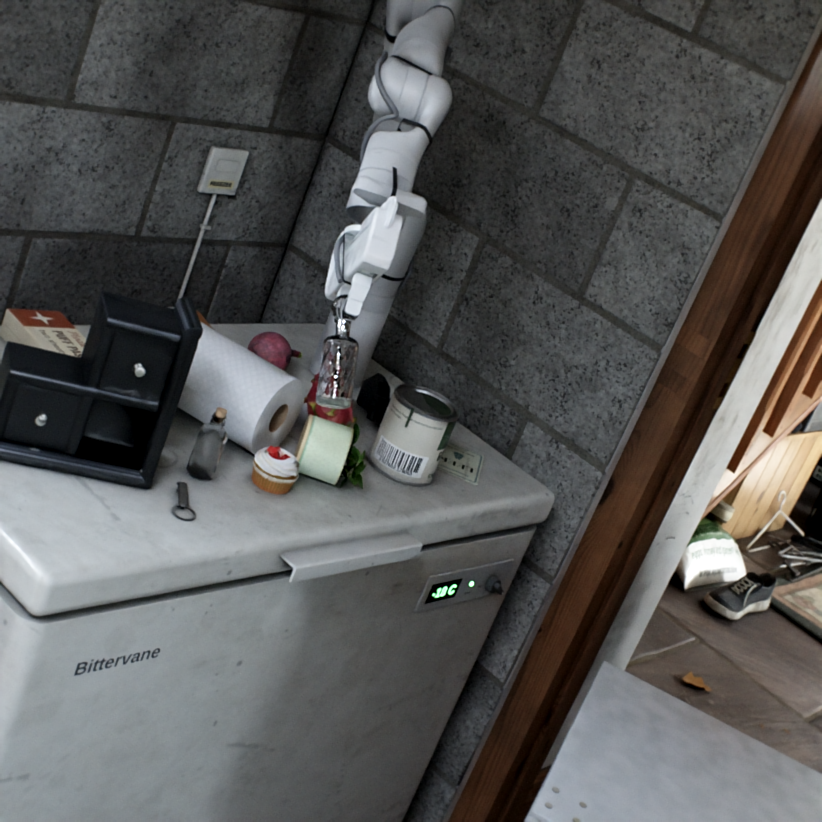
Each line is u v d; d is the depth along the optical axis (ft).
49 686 5.878
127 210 8.527
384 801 8.519
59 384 6.134
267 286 9.692
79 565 5.683
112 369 6.179
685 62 7.706
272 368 7.023
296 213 9.527
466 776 8.973
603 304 8.099
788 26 7.330
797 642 14.504
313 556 6.577
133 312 6.217
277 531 6.502
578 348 8.223
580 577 8.400
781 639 14.429
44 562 5.610
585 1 8.080
